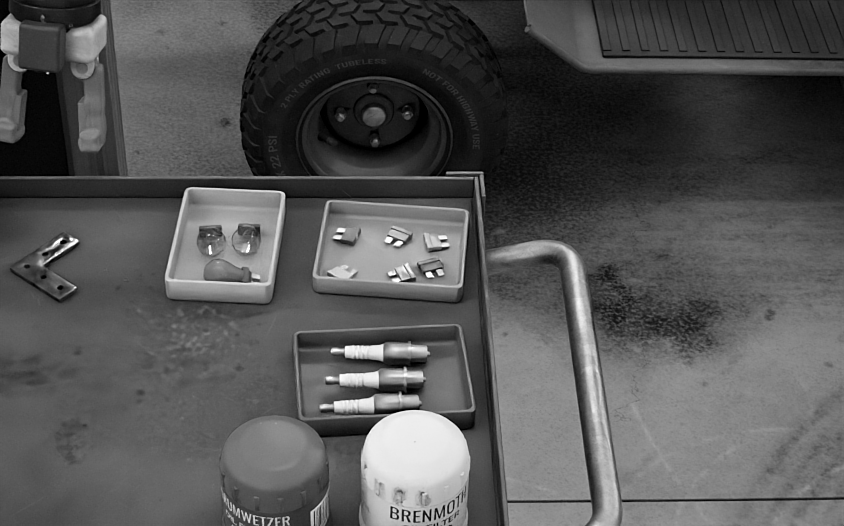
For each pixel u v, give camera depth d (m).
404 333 1.315
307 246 1.412
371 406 1.252
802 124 2.941
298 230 1.428
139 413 1.264
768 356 2.501
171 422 1.258
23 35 1.253
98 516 1.188
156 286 1.371
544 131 2.910
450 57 2.451
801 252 2.682
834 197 2.789
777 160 2.862
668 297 2.596
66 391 1.280
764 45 2.497
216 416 1.264
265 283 1.344
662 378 2.463
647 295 2.599
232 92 2.980
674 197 2.781
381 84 2.575
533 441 2.365
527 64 3.062
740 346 2.517
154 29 3.128
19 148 1.866
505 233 2.703
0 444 1.237
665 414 2.409
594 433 1.261
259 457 1.118
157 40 3.100
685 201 2.773
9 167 1.881
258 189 1.455
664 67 2.457
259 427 1.139
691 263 2.657
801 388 2.452
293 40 2.455
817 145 2.896
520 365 2.479
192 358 1.309
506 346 2.508
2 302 1.353
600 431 1.261
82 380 1.289
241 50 3.080
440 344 1.322
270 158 2.549
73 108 1.839
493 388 1.264
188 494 1.205
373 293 1.362
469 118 2.509
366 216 1.436
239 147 2.861
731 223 2.733
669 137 2.904
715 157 2.865
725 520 2.261
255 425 1.141
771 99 2.996
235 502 1.127
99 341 1.322
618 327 2.543
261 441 1.129
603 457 1.241
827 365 2.489
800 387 2.454
